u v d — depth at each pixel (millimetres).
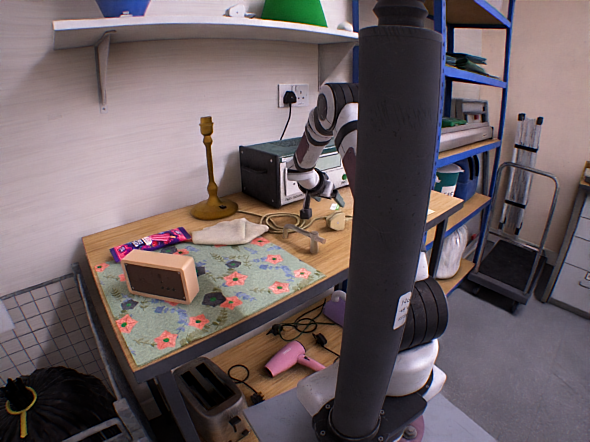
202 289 621
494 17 1353
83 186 819
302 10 841
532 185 2207
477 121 2222
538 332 1550
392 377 348
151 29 636
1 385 751
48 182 748
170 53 855
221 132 1054
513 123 2196
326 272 678
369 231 208
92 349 966
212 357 1345
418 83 162
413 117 170
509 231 2472
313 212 971
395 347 249
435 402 532
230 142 1088
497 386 1271
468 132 1428
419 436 430
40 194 741
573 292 1602
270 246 776
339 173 1121
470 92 2221
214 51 939
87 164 809
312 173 727
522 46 1927
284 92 1149
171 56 860
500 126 1705
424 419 501
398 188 188
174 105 921
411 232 201
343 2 1186
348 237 821
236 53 988
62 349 891
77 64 699
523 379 1275
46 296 791
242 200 1073
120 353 1045
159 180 969
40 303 811
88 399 632
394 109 171
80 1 643
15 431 501
